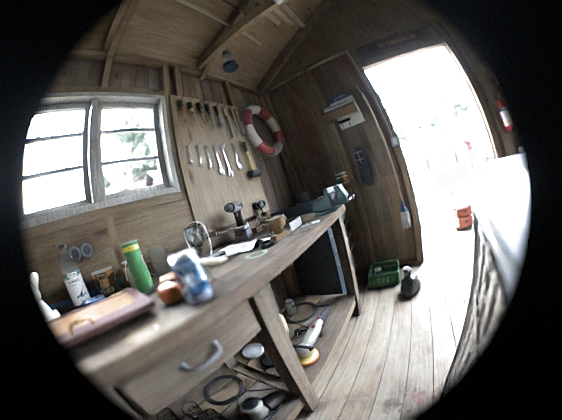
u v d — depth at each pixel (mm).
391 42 1087
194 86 1268
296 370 505
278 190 1864
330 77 1611
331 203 1052
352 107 1421
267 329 476
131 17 524
